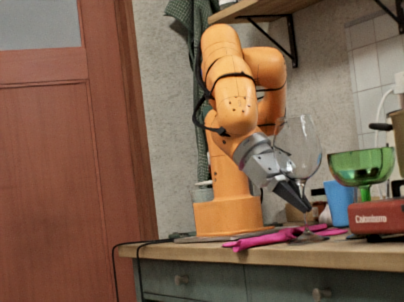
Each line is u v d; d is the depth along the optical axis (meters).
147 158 2.948
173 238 2.413
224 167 2.211
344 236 1.851
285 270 1.770
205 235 2.228
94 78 2.968
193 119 1.900
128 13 2.958
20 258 2.850
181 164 2.990
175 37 3.013
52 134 2.915
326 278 1.643
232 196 2.207
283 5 2.466
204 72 2.059
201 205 2.236
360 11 2.327
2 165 2.849
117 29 2.999
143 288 2.444
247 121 1.807
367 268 1.478
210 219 2.214
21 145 2.876
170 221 2.962
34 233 2.872
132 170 2.994
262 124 2.203
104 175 2.958
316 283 1.674
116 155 2.977
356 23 2.331
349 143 2.422
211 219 2.211
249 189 2.413
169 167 2.974
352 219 1.642
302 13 2.567
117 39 3.006
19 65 2.881
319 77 2.520
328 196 2.115
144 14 2.978
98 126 2.962
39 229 2.878
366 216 1.606
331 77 2.469
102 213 2.952
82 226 2.930
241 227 2.184
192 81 3.025
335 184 2.101
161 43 2.993
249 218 2.192
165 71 2.992
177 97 3.001
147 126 2.955
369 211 1.597
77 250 2.919
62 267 2.897
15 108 2.877
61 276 2.894
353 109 2.392
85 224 2.934
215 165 2.223
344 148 2.444
